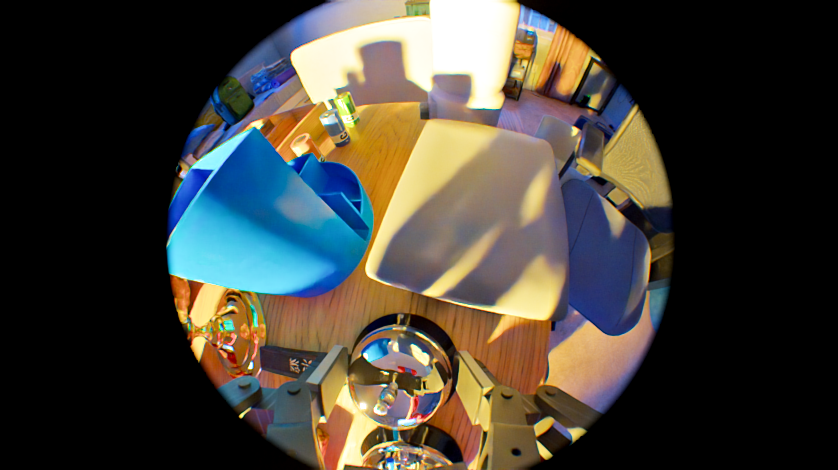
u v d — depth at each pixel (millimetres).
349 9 996
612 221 419
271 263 66
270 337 120
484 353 108
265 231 55
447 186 82
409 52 300
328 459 73
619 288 333
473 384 60
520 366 100
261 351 106
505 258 66
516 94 1506
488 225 72
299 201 65
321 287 117
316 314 127
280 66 1181
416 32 249
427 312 123
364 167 187
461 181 83
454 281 64
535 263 64
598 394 491
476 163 87
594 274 363
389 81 389
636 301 297
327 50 304
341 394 101
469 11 62
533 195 77
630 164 299
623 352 550
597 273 362
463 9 61
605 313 331
